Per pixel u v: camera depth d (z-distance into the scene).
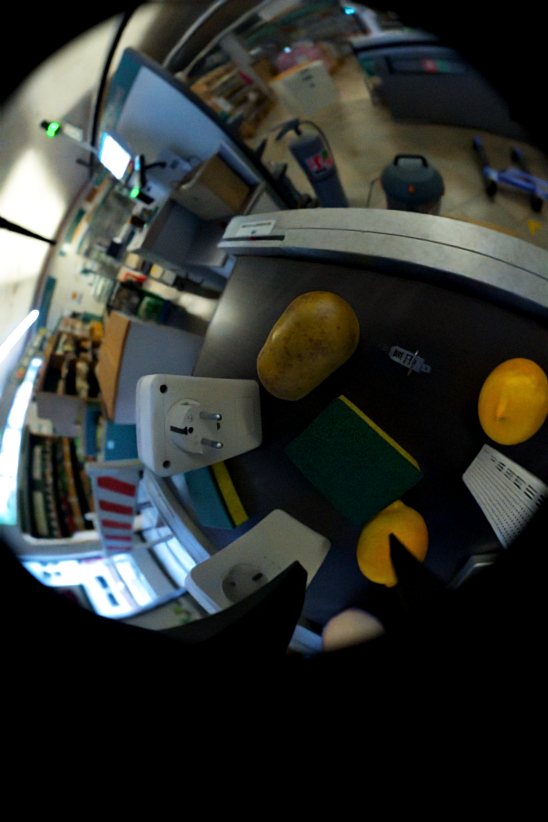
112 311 1.288
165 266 1.262
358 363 0.159
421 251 0.128
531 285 0.050
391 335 0.147
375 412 0.137
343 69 1.888
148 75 0.275
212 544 0.177
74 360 2.075
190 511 0.222
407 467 0.086
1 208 0.793
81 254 4.724
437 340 0.119
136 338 0.922
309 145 0.716
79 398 1.467
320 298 0.130
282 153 1.843
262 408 0.206
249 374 0.230
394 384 0.134
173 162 0.777
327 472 0.117
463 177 0.590
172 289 2.385
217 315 0.295
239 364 0.243
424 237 0.127
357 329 0.131
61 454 1.898
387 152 0.996
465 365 0.098
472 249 0.095
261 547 0.095
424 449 0.100
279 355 0.128
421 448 0.102
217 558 0.074
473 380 0.089
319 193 1.043
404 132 0.897
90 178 3.899
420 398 0.117
